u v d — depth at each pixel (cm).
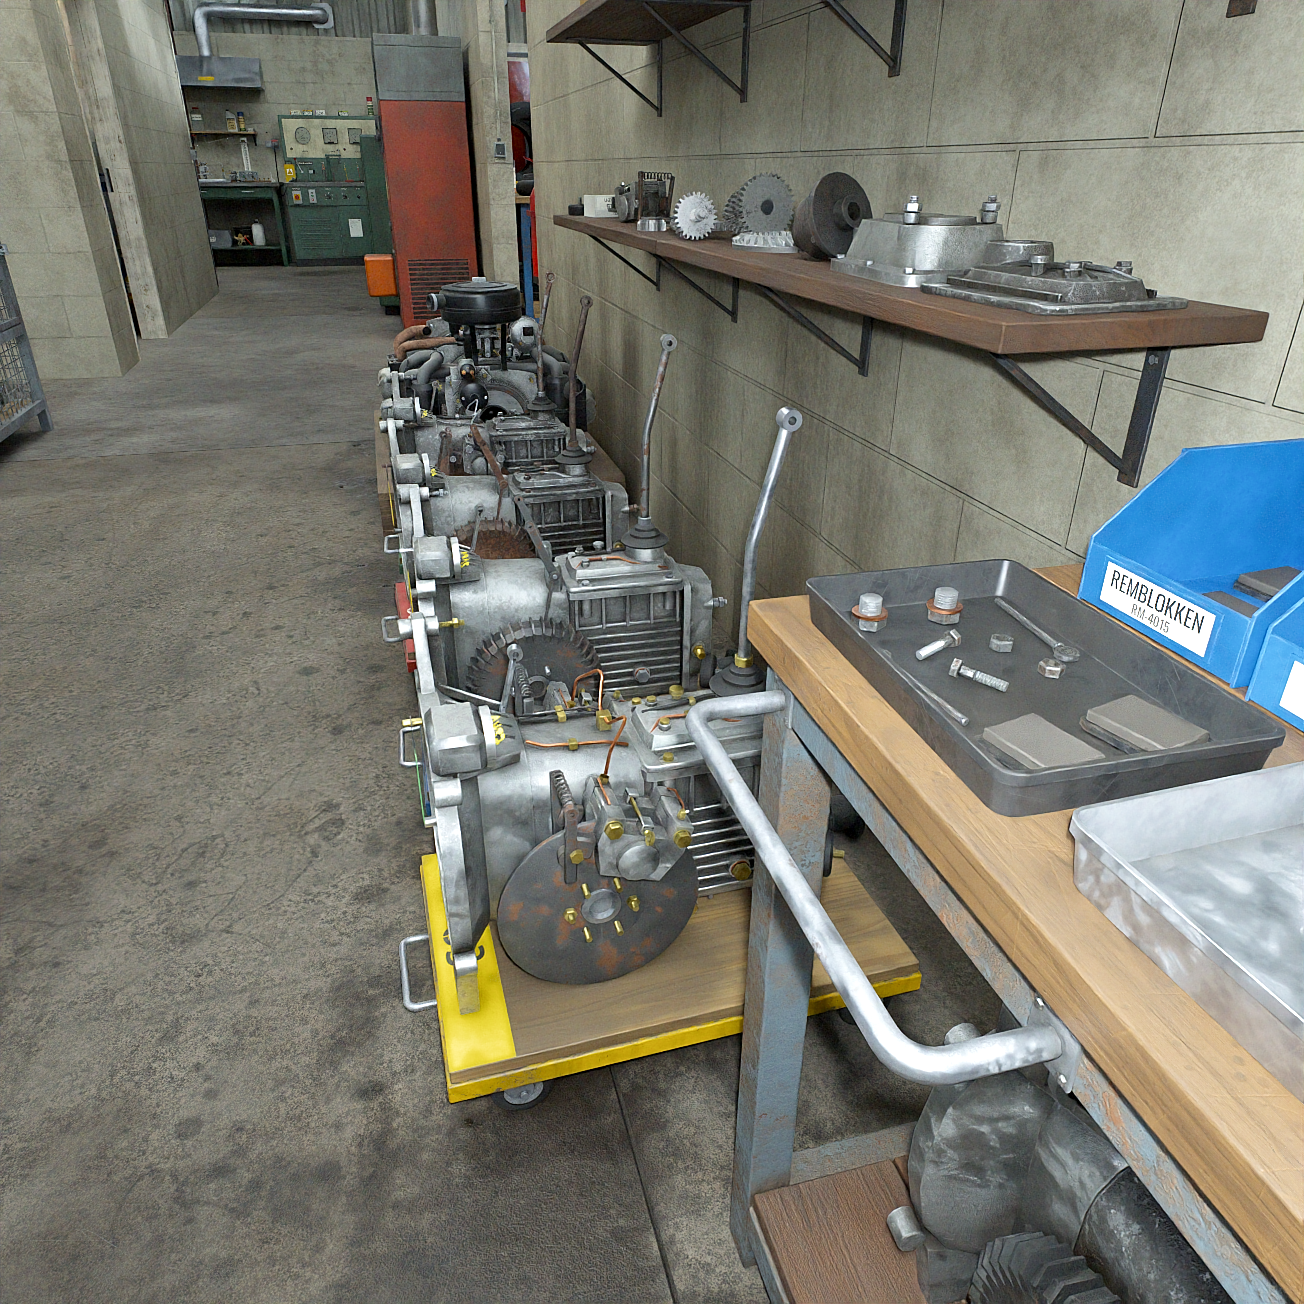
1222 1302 59.7
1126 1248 65.0
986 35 116.7
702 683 170.9
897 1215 81.7
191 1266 102.2
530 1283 100.6
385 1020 131.6
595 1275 101.4
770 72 177.9
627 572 161.4
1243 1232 32.0
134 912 150.6
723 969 119.7
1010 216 116.2
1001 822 47.6
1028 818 47.9
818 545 181.3
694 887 114.7
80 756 190.4
